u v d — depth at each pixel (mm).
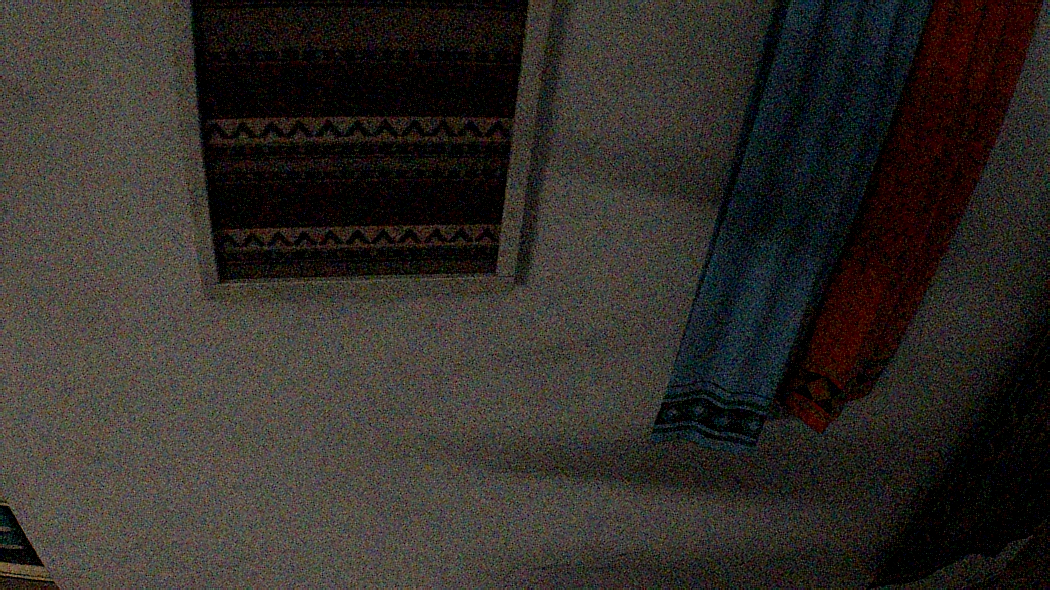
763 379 1018
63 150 698
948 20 761
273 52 687
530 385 1041
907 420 1315
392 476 1102
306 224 809
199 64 676
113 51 653
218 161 742
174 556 1133
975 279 1115
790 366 1092
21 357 838
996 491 1553
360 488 1106
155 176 744
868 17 739
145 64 670
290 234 813
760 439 1236
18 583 1693
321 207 801
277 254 824
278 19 669
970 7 748
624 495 1250
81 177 722
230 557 1158
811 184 849
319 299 883
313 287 849
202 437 981
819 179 850
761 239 907
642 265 951
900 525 1593
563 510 1240
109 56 655
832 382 1047
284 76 704
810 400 1085
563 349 1012
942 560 1715
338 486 1094
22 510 1007
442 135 780
